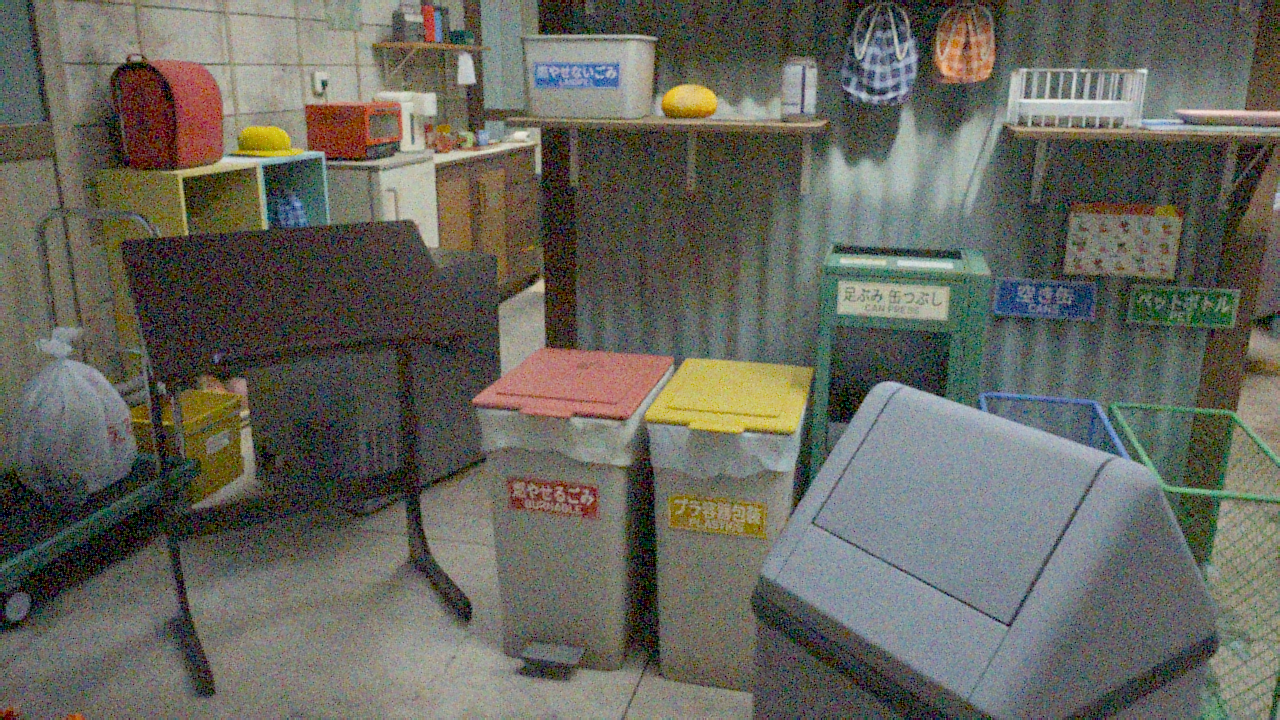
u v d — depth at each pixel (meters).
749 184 2.214
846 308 1.919
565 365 2.166
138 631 2.229
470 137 4.936
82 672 2.078
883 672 0.998
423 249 2.231
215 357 1.848
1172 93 1.968
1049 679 0.903
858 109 2.126
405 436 2.454
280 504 2.320
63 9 2.961
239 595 2.383
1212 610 1.063
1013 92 1.944
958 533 1.010
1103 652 0.948
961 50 1.960
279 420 2.876
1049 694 0.909
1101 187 2.056
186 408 3.084
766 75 2.154
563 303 2.386
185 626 2.157
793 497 2.097
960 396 1.913
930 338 2.160
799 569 1.111
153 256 1.981
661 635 2.044
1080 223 2.066
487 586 2.432
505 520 2.040
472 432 3.120
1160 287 2.061
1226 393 2.089
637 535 2.116
